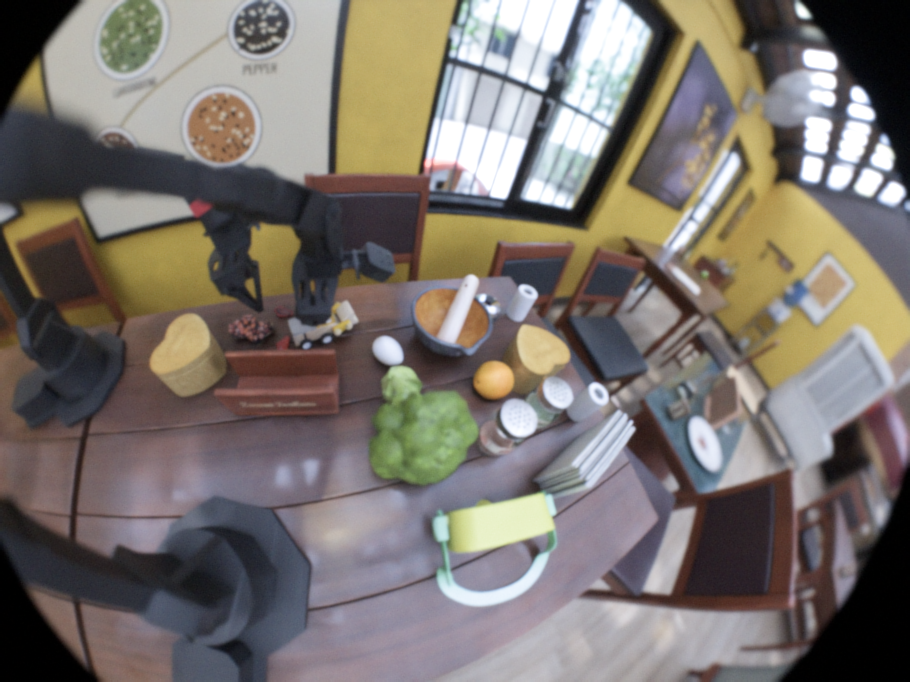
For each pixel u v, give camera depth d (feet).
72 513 0.411
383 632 0.648
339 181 2.321
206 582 0.426
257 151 1.986
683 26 1.509
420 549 0.909
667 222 5.372
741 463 4.313
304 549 0.801
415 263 3.387
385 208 2.721
